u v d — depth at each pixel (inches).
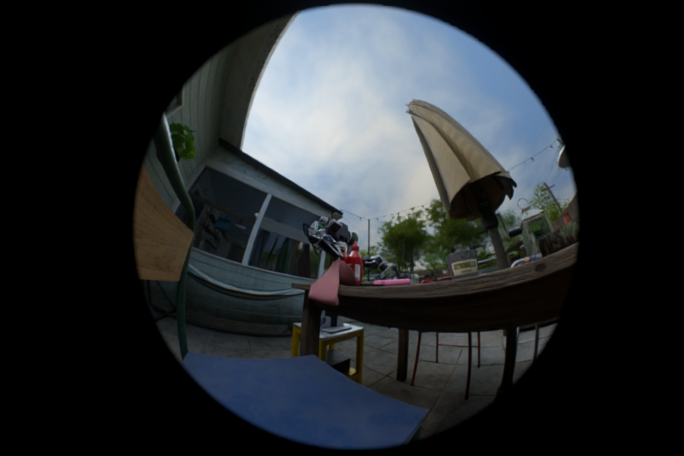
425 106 30.95
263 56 28.91
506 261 12.49
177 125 19.40
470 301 5.91
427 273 350.20
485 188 21.30
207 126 43.57
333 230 19.49
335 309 14.37
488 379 13.24
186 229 6.46
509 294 4.34
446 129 21.59
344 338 25.32
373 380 26.00
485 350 27.62
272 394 4.57
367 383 24.59
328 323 28.24
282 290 70.32
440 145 21.26
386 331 77.98
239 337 36.35
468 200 24.41
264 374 6.54
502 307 4.37
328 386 7.03
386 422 3.25
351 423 3.28
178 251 5.63
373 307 10.90
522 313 3.35
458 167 16.30
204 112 33.95
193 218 7.30
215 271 53.84
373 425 3.09
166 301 25.94
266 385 5.29
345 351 46.65
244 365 6.62
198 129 37.48
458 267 13.28
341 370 23.40
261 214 84.56
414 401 15.29
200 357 4.32
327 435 2.20
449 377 20.97
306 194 113.96
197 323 27.09
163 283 27.82
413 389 19.84
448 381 19.46
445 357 33.06
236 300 57.18
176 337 13.29
